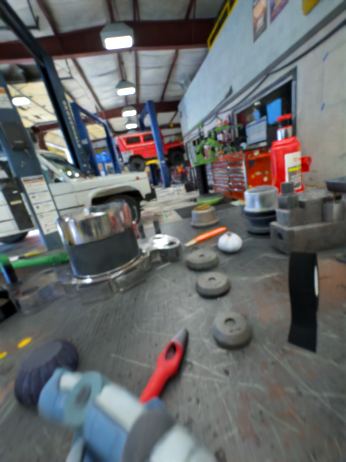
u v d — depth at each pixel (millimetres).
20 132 2852
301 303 271
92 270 418
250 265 422
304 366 226
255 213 526
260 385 216
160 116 17639
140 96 12758
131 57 8623
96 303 405
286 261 413
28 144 2981
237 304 324
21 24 4395
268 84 4415
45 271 512
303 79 3627
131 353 279
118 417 88
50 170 3591
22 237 5339
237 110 5697
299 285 266
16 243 5293
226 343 255
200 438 189
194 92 8610
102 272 420
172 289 395
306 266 268
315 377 216
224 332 259
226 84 6012
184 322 310
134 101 13532
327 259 397
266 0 4125
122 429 85
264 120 4055
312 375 218
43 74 5506
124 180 3980
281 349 246
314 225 417
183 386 228
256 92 4821
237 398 209
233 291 355
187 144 11773
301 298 268
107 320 351
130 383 243
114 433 85
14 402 260
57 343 271
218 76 6376
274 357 239
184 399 217
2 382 290
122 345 295
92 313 378
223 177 4906
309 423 187
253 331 274
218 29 6162
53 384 109
